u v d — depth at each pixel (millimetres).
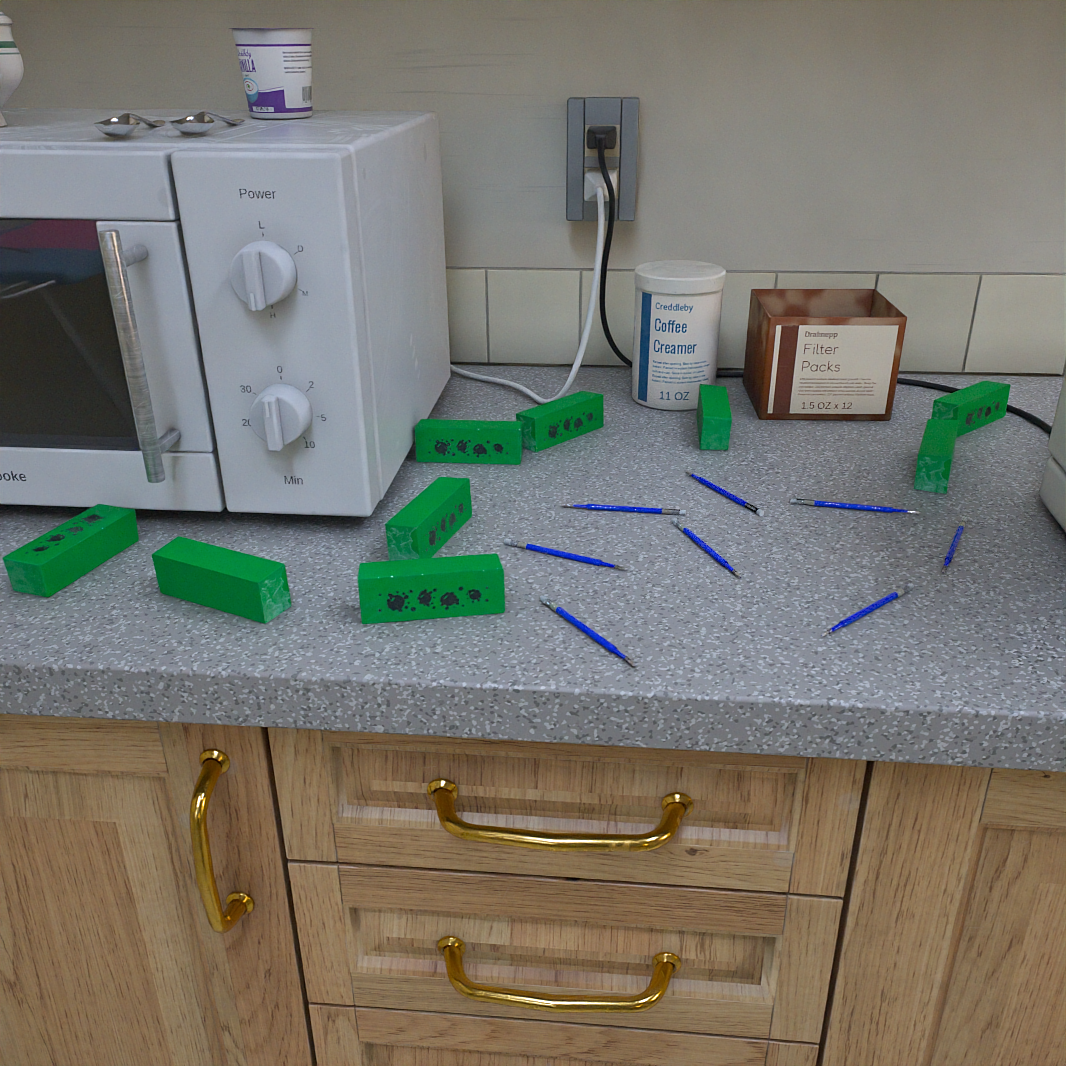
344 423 718
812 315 1040
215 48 1037
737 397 1035
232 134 731
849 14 970
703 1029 749
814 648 614
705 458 888
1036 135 1001
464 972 714
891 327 928
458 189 1074
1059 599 666
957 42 972
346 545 742
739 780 653
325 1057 804
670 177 1049
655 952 722
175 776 689
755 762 638
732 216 1060
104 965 782
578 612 654
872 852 660
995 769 622
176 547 671
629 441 926
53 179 661
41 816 719
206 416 727
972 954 700
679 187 1052
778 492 822
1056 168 1012
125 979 787
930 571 701
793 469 864
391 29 1013
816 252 1068
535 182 1064
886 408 963
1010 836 653
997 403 958
